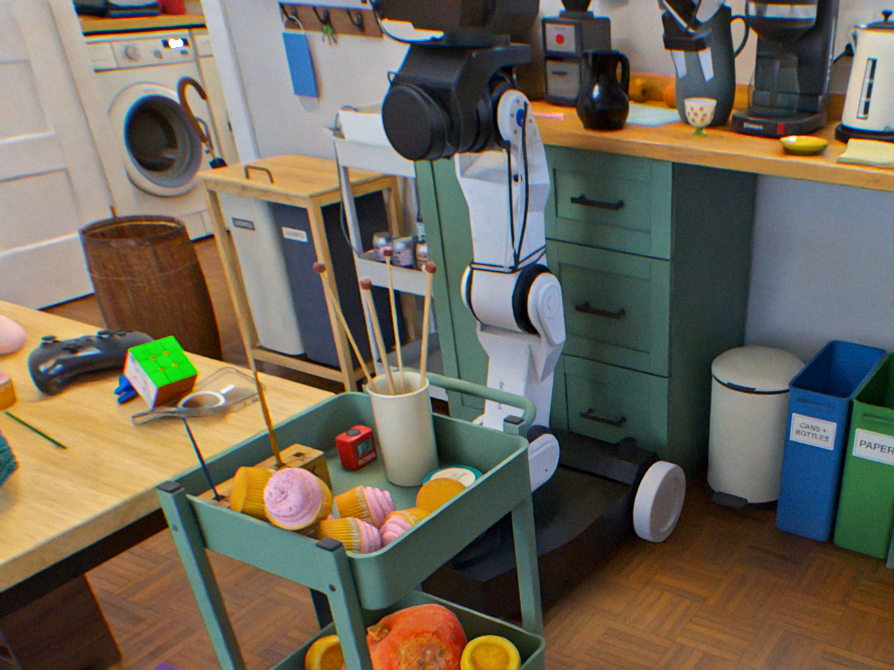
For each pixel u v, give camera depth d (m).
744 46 1.977
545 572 1.915
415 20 1.441
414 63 1.490
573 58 2.103
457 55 1.466
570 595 2.048
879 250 2.282
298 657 1.192
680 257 2.034
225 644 1.018
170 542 2.169
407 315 2.978
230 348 3.158
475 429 1.075
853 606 2.049
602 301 2.137
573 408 2.349
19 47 3.089
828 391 2.399
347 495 0.952
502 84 1.566
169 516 0.922
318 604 1.341
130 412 1.116
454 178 2.144
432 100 1.444
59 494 0.954
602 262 2.073
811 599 2.065
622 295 2.104
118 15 3.591
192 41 3.902
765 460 2.288
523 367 1.894
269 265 2.719
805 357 2.527
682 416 2.303
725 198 2.170
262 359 2.927
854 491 2.140
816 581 2.124
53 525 0.905
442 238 2.252
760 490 2.339
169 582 2.039
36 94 3.184
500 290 1.781
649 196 1.945
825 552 2.226
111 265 2.674
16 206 3.224
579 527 1.974
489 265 1.766
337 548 0.832
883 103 1.826
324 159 2.822
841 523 2.205
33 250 3.305
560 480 2.140
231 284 2.803
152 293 2.741
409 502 1.050
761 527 2.311
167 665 1.706
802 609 2.033
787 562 2.185
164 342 1.110
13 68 3.098
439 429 1.103
